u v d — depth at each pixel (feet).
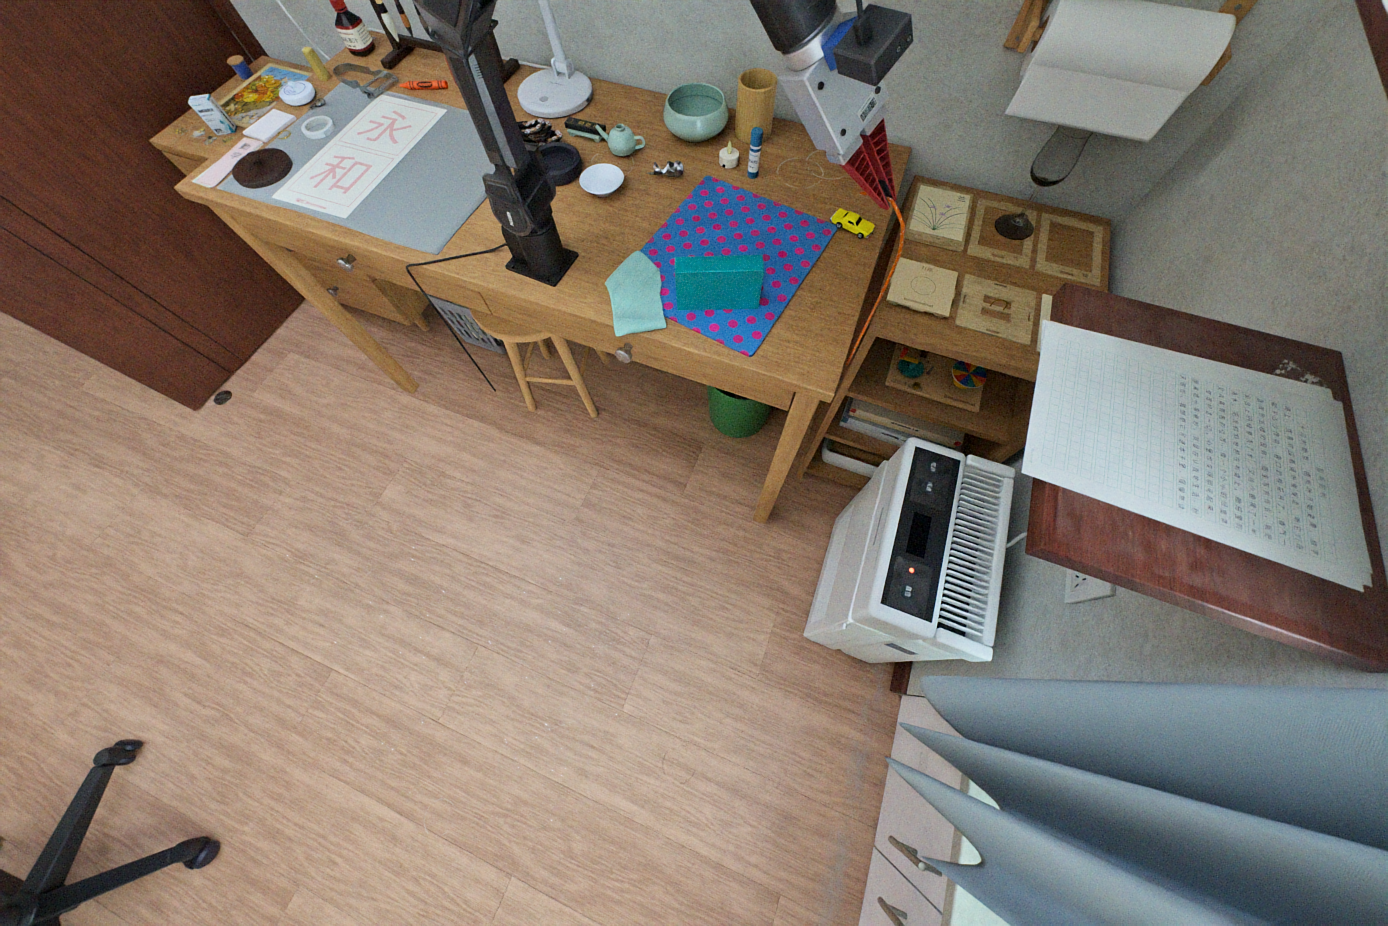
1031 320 2.649
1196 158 2.514
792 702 3.933
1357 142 1.686
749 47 2.973
